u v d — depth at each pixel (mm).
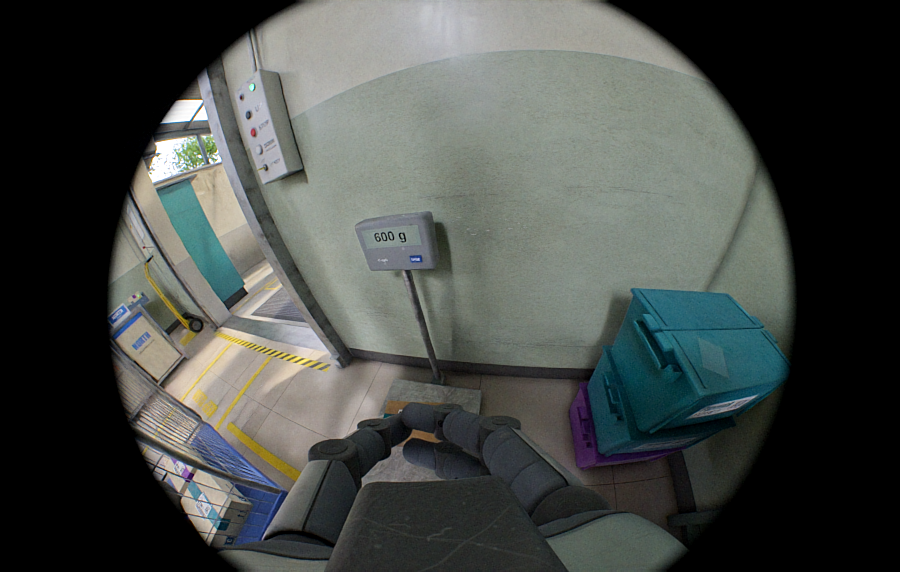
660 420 287
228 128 384
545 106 335
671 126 264
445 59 300
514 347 866
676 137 274
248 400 984
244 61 261
